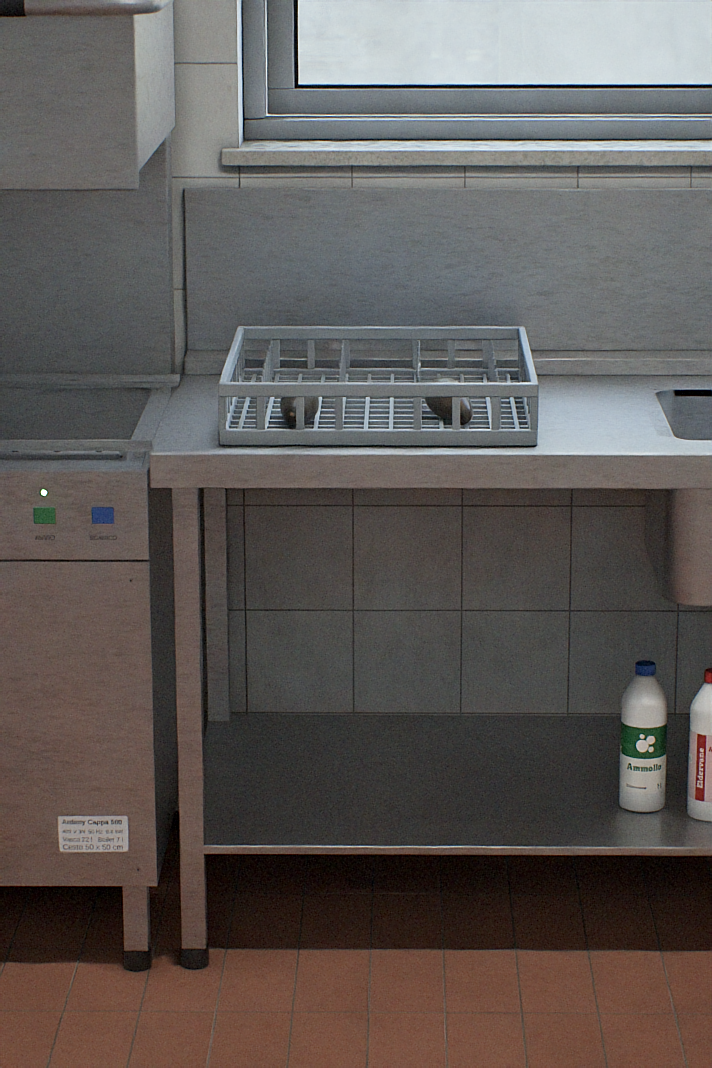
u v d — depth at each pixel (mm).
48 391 4674
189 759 4230
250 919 4519
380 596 4898
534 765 4631
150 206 4632
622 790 4417
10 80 3922
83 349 4699
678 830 4327
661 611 4897
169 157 4657
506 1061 3994
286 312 4748
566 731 4806
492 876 4703
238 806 4438
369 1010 4168
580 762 4645
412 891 4637
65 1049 4037
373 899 4603
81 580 4115
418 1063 3988
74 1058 4007
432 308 4742
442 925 4493
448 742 4749
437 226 4704
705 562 4224
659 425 4292
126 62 3913
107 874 4240
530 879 4690
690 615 4898
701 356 4700
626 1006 4181
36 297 4676
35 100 3929
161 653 4306
